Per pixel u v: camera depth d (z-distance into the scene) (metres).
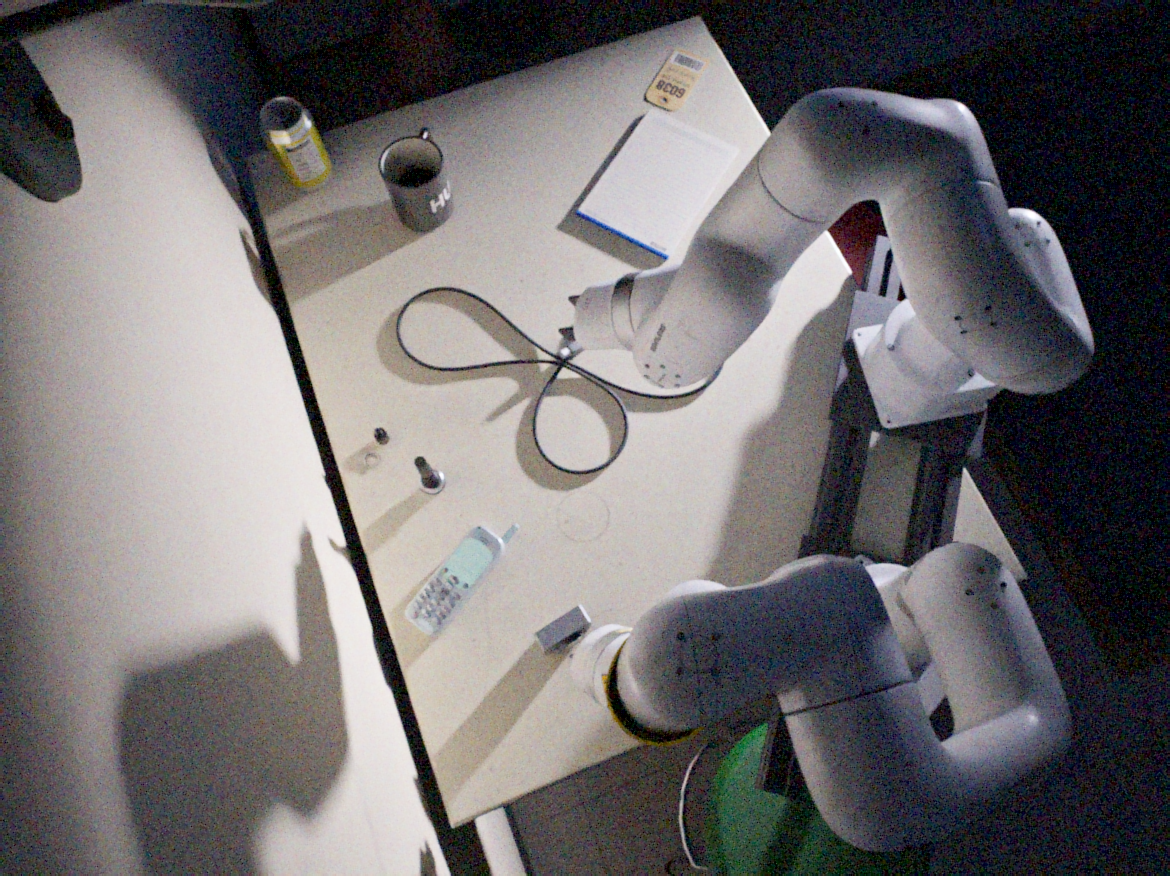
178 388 0.587
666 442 1.000
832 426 0.997
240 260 0.968
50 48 0.578
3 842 0.259
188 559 0.492
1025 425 1.794
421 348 1.044
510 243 1.096
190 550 0.500
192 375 0.630
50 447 0.380
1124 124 2.074
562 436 1.003
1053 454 1.771
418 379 1.029
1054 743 0.555
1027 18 2.200
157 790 0.361
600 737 0.885
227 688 0.478
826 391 1.022
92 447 0.422
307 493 0.866
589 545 0.957
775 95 2.109
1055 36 2.172
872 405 0.965
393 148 1.041
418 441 1.001
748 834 1.101
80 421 0.419
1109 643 1.635
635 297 0.766
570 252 1.091
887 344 0.909
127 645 0.383
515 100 1.178
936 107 0.575
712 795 1.130
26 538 0.334
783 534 0.961
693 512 0.970
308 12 2.005
